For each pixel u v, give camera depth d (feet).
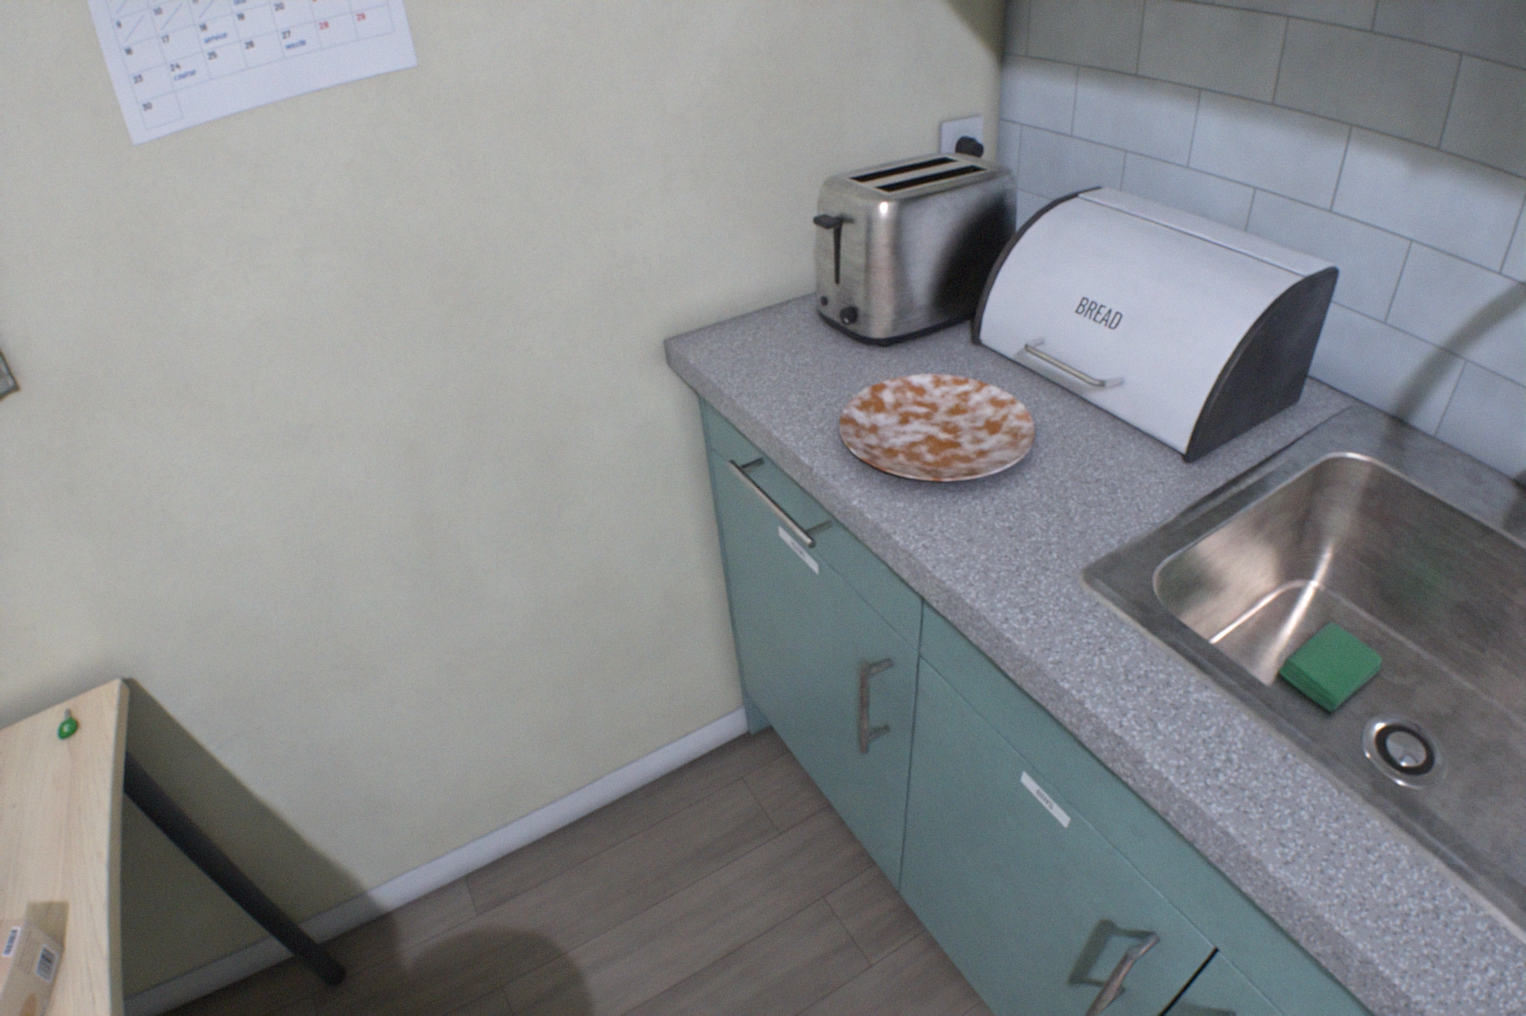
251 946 4.077
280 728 3.526
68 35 1.861
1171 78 3.016
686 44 2.949
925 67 3.548
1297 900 1.456
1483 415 2.432
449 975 4.215
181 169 2.264
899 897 4.469
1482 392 2.409
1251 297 2.474
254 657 3.280
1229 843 1.587
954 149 3.848
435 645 3.777
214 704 3.275
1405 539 2.511
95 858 2.226
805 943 4.295
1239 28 2.674
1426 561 2.461
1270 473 2.517
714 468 4.034
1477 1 1.922
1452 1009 1.207
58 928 2.013
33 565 2.556
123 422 2.537
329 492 3.115
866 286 3.221
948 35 3.517
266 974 4.185
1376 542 2.612
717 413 3.707
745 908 4.481
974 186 3.157
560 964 4.261
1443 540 2.389
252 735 3.459
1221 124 2.913
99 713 2.732
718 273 3.566
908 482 2.622
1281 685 2.519
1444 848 1.457
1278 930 1.700
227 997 4.055
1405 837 1.494
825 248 3.352
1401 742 2.273
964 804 2.951
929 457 2.698
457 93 2.622
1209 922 1.920
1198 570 2.383
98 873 2.182
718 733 5.318
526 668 4.161
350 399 2.976
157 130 2.160
